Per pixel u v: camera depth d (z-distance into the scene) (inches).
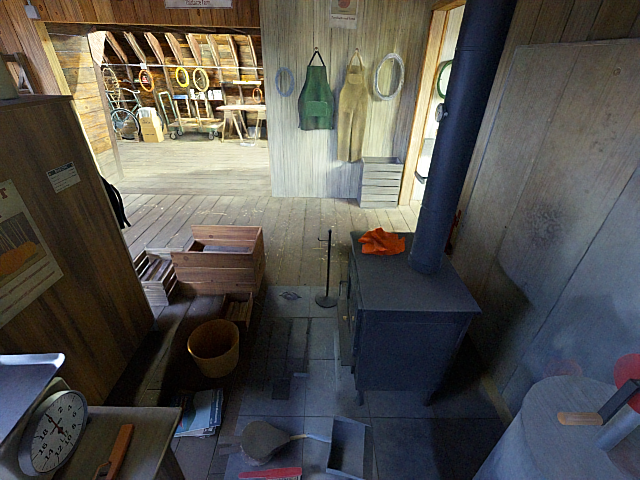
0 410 25.51
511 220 63.76
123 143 251.87
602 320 43.08
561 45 51.13
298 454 56.91
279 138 146.74
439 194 48.67
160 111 280.09
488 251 72.09
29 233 44.58
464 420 63.04
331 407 64.74
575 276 47.72
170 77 264.66
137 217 138.44
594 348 44.23
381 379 59.03
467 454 57.58
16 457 25.23
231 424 61.49
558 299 50.98
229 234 99.19
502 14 35.92
